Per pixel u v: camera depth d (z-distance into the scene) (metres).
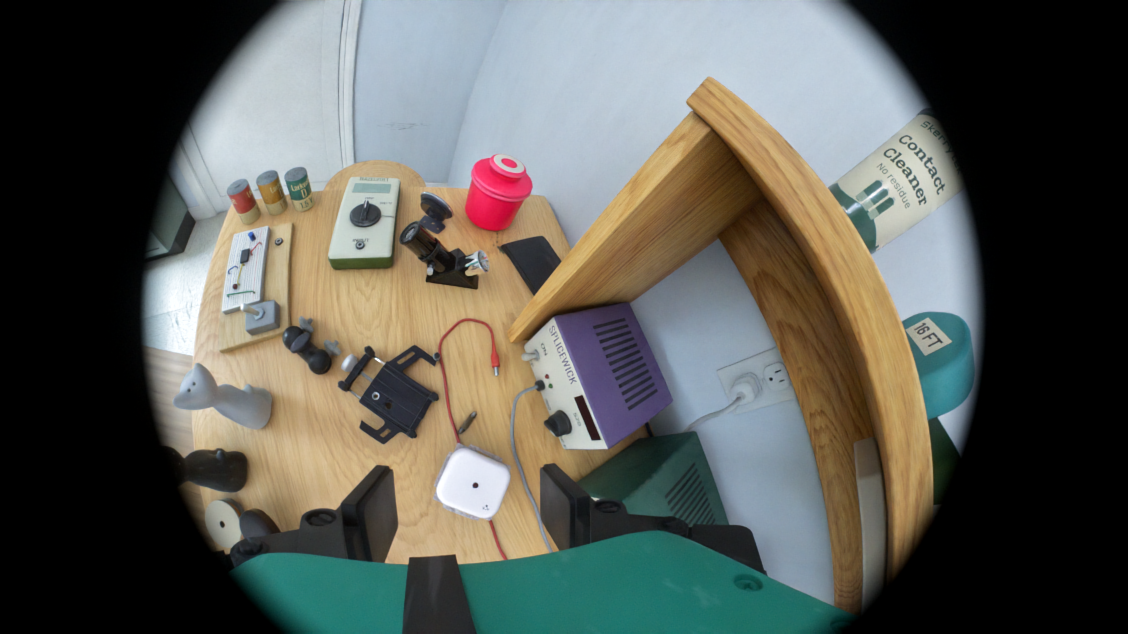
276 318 0.169
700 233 0.225
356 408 0.202
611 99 0.351
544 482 0.098
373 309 0.254
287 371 0.172
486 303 0.339
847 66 0.089
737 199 0.180
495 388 0.293
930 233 0.079
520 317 0.294
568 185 0.485
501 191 0.325
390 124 0.848
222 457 0.081
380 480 0.068
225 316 0.135
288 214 0.224
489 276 0.361
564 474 0.093
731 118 0.079
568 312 0.301
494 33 0.654
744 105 0.072
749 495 0.261
